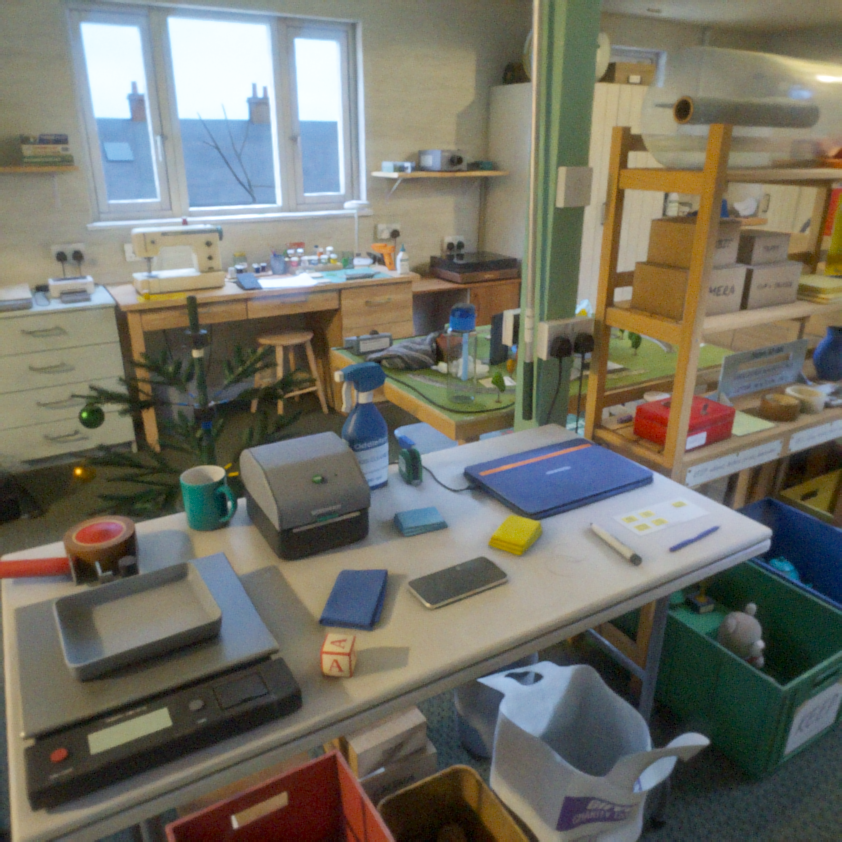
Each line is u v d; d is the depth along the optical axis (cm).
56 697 81.0
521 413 183.2
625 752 149.0
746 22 478.9
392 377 212.5
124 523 117.5
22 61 305.5
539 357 172.4
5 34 299.3
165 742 76.5
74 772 72.4
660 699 185.8
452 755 169.7
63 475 312.4
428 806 146.5
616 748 151.6
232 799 130.6
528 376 170.4
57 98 316.5
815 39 499.6
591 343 169.6
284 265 369.6
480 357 234.5
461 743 173.2
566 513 131.6
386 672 91.8
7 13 297.3
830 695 167.9
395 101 398.6
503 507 133.7
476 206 448.6
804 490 245.9
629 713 141.8
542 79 153.2
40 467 319.4
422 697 92.4
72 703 80.2
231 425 368.6
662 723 179.1
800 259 208.6
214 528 125.1
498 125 424.0
